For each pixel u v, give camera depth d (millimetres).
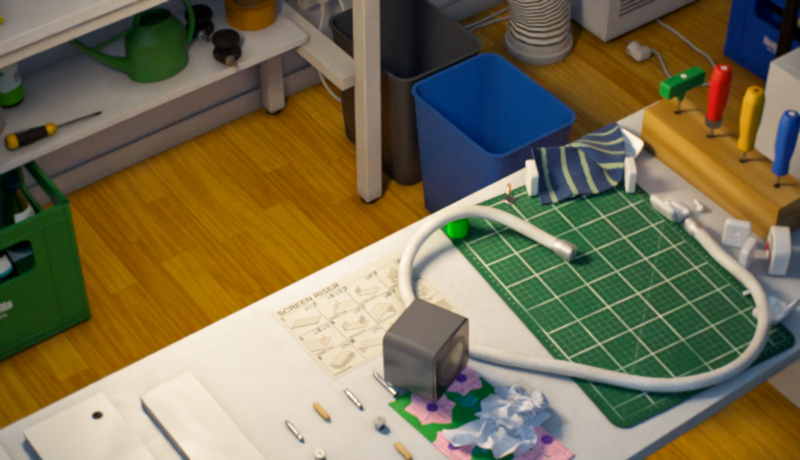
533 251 2176
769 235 2150
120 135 3459
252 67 3588
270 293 3218
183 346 2052
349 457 1913
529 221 2222
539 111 3230
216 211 3405
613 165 2273
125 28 3295
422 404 1973
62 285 3058
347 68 3219
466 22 3919
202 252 3310
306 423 1954
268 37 3270
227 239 3339
